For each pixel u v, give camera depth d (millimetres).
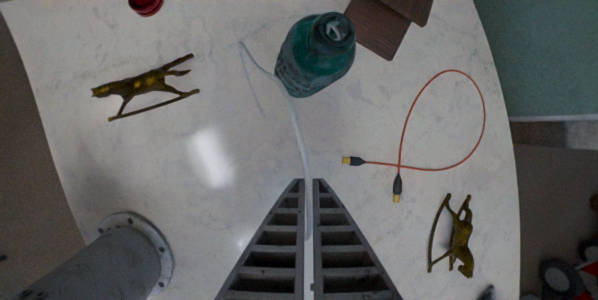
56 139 300
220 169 348
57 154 301
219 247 353
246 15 341
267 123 355
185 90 334
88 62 304
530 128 482
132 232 307
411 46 384
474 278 437
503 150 428
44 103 293
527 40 417
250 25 343
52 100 295
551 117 420
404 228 399
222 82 342
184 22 327
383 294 75
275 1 346
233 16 338
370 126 379
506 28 456
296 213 107
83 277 181
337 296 75
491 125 419
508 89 515
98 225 310
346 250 91
